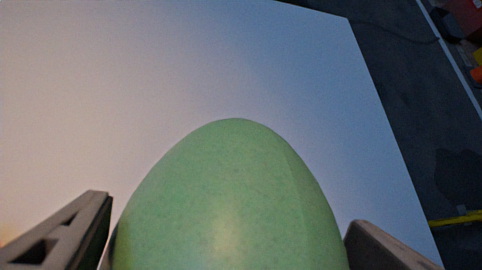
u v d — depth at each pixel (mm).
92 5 351
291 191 53
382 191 406
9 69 280
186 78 359
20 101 272
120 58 335
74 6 341
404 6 2912
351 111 454
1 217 229
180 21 396
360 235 65
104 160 279
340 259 52
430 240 402
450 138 2185
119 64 331
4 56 284
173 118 328
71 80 301
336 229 58
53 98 285
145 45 356
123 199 271
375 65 2206
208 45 397
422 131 2076
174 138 318
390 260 56
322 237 50
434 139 2093
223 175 52
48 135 269
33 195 244
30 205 240
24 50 294
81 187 261
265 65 423
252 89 393
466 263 1678
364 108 470
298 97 421
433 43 2802
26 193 243
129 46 347
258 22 460
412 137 1997
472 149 2245
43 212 242
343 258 54
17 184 243
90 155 276
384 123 474
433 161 1974
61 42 314
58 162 263
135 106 316
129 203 59
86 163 272
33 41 302
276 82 416
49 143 266
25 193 242
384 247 58
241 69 401
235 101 373
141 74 336
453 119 2325
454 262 1643
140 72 337
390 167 434
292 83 429
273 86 411
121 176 279
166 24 384
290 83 427
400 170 440
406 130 2004
